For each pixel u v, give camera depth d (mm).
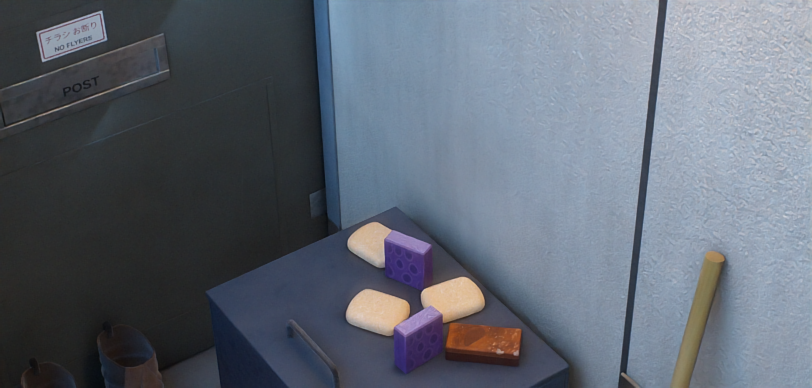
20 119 2174
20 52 2112
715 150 1651
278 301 2151
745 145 1605
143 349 2451
